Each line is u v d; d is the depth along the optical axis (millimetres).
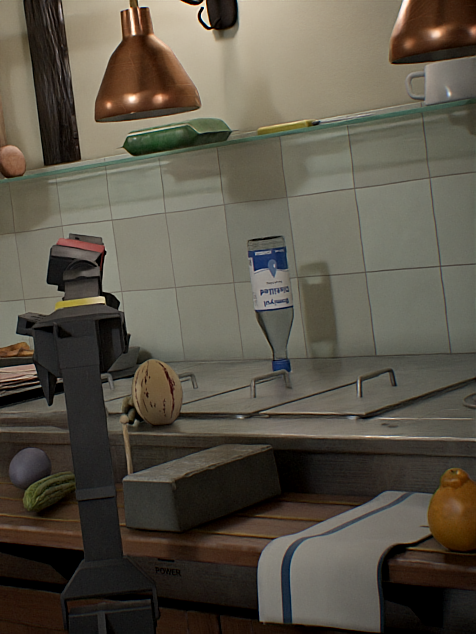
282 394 2092
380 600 1398
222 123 2558
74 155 2956
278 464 1806
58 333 1518
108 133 2891
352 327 2513
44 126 3010
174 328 2812
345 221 2497
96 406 1491
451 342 2376
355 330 2509
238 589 1878
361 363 2407
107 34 2861
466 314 2350
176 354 2816
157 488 1643
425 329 2408
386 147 2420
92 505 1486
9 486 2087
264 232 2626
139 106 2182
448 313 2373
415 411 1828
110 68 2234
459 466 1620
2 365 2974
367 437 1692
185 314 2787
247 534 1578
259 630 1833
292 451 1788
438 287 2381
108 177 2891
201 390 2260
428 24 1806
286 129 2396
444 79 2139
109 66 2241
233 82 2649
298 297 2588
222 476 1690
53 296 3048
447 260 2363
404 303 2431
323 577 1439
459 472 1390
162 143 2539
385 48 2411
